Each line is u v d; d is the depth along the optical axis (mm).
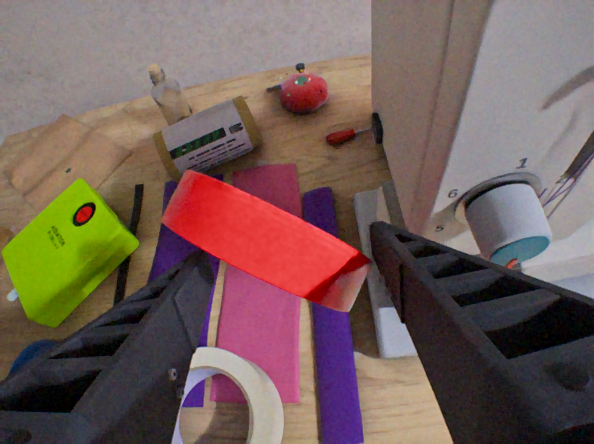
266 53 517
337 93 459
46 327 340
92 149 485
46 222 372
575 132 87
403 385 256
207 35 484
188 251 361
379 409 249
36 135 557
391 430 239
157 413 66
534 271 210
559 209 124
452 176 104
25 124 592
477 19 62
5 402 52
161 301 81
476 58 68
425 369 73
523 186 104
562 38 62
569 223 135
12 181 487
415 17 99
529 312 54
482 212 108
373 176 372
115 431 51
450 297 61
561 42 63
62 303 328
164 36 479
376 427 243
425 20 91
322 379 263
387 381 260
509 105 79
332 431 239
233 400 271
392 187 255
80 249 339
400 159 156
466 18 66
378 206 272
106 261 349
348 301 105
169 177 428
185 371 84
